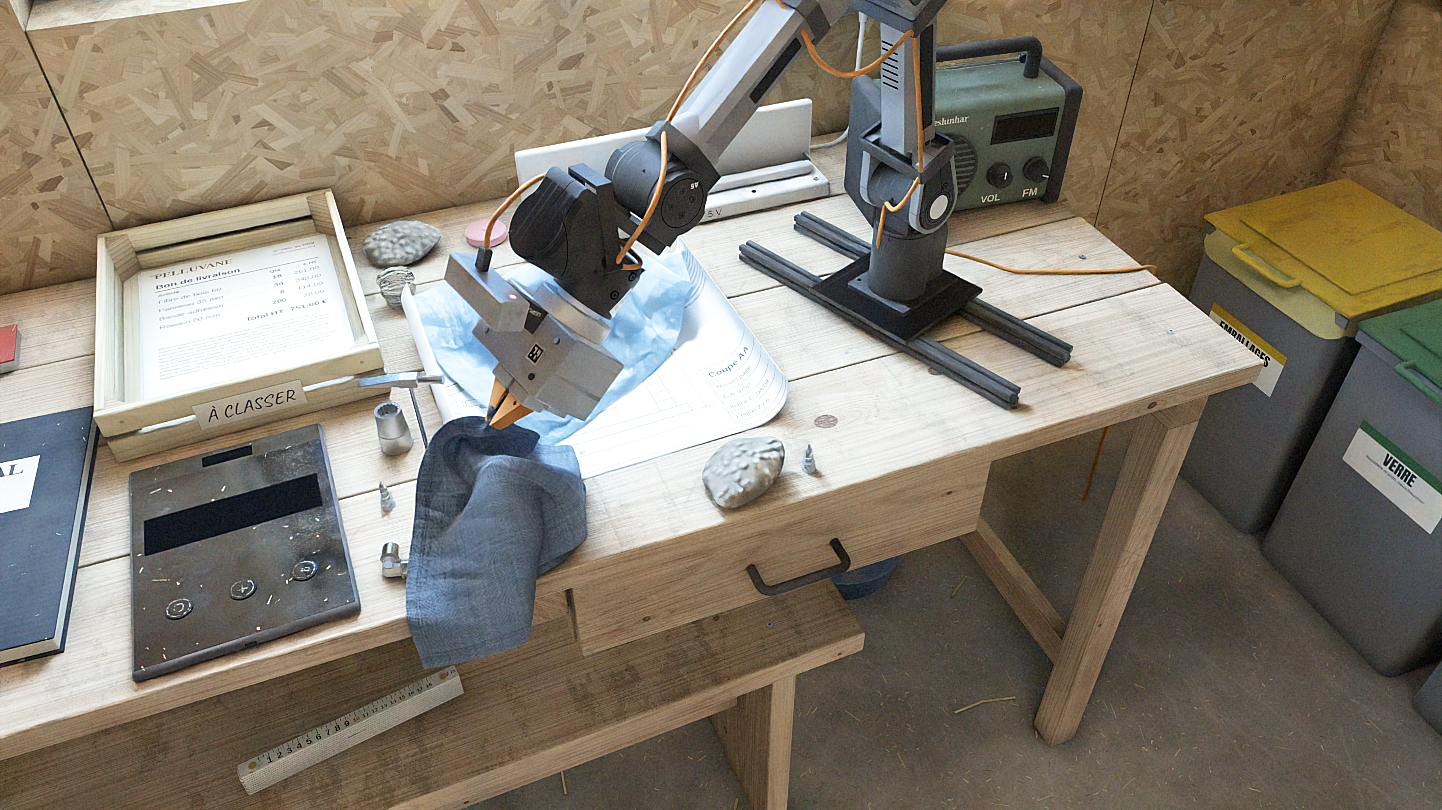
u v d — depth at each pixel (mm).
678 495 979
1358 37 1806
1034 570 1871
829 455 1018
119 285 1208
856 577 1741
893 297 1152
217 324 1160
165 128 1187
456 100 1291
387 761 1118
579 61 1318
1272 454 1809
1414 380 1463
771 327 1172
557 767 1358
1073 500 1998
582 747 1150
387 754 1124
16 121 1128
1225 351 1134
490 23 1249
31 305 1212
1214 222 1781
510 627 866
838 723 1644
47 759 1122
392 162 1310
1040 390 1088
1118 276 1242
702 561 990
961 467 1036
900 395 1083
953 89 1267
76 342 1159
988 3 1488
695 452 1022
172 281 1223
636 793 1559
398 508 969
